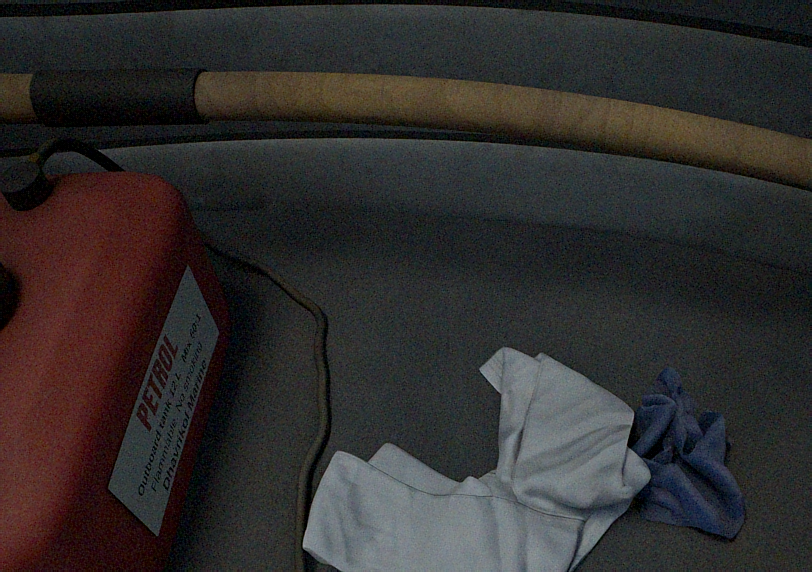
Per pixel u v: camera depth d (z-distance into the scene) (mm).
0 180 427
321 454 592
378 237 678
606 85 566
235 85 438
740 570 566
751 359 638
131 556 485
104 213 439
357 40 547
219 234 680
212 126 618
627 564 565
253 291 652
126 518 468
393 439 598
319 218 687
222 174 663
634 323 647
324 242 675
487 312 647
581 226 692
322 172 661
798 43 510
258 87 438
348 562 549
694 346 641
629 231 689
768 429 613
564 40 536
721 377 630
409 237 678
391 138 632
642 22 519
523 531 542
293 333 635
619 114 431
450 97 435
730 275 674
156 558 525
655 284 665
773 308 662
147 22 533
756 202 636
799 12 488
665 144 439
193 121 461
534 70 562
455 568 543
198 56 558
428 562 552
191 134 624
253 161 651
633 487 517
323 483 559
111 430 427
